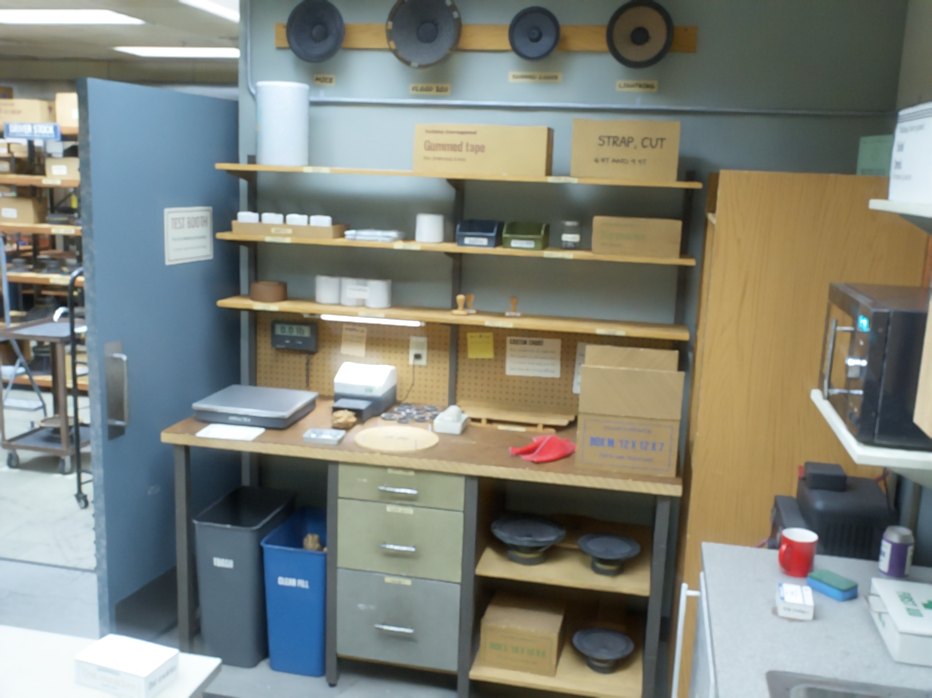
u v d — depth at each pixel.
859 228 2.612
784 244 2.662
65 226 6.910
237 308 3.632
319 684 3.301
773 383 2.739
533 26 3.330
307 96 3.438
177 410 3.542
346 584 3.181
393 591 3.149
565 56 3.384
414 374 3.684
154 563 3.493
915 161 1.904
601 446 2.943
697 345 3.176
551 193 3.484
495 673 3.161
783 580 2.169
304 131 3.440
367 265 3.686
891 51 3.158
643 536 3.453
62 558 4.247
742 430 2.783
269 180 3.707
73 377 4.722
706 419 2.800
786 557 2.189
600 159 3.145
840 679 1.736
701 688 2.058
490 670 3.179
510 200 3.521
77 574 4.091
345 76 3.566
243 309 3.686
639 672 3.203
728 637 1.888
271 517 3.367
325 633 3.312
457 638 3.131
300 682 3.309
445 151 3.265
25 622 3.653
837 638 1.901
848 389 1.852
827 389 1.875
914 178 1.903
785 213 2.646
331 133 3.619
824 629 1.937
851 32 3.173
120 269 3.145
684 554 2.967
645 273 3.466
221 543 3.289
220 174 3.667
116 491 3.238
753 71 3.260
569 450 3.098
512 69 3.431
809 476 2.489
